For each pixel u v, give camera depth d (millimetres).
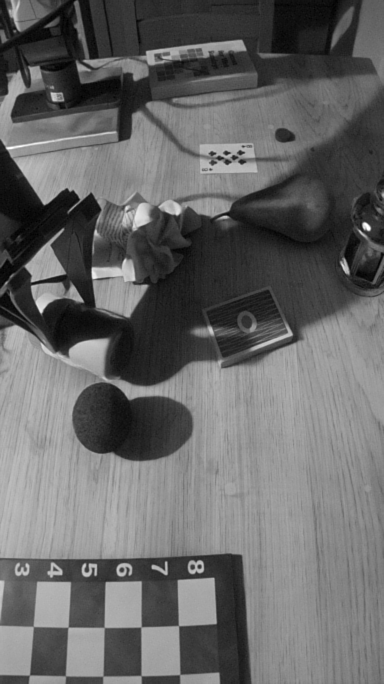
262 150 615
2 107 715
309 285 491
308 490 378
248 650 316
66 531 367
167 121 660
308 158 604
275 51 1471
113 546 360
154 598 332
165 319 475
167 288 496
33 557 356
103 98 656
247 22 990
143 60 767
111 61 773
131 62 766
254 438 405
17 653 312
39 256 529
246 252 518
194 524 368
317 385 429
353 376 432
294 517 367
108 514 374
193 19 990
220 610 326
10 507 378
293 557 350
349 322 464
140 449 404
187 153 617
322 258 510
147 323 473
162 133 645
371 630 318
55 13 300
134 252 473
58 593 334
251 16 978
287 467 390
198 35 1023
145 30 994
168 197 571
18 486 388
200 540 361
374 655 309
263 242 525
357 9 1170
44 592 335
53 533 367
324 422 409
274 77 720
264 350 448
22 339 469
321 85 705
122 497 382
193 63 710
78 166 614
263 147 619
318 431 405
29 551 359
